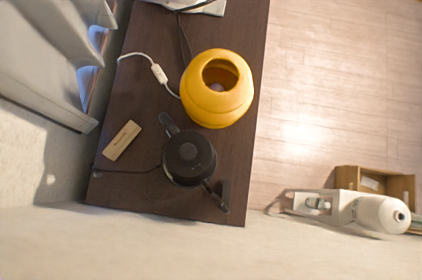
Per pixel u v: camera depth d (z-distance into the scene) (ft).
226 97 1.619
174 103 2.214
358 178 4.411
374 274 1.139
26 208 1.469
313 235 2.250
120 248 0.966
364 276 1.080
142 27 2.339
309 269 1.069
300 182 5.106
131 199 2.031
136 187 2.052
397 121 5.528
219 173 2.121
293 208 4.671
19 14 1.397
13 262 0.674
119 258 0.848
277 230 2.240
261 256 1.181
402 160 5.356
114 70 2.671
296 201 4.698
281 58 5.632
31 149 1.540
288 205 4.999
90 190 2.022
